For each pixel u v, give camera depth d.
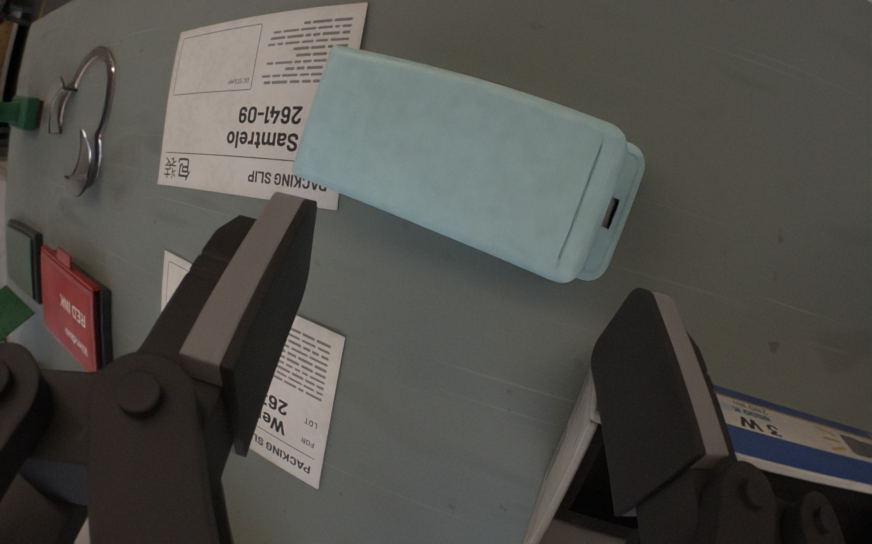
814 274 0.104
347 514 0.176
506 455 0.147
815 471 0.073
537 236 0.100
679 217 0.118
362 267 0.155
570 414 0.137
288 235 0.063
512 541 0.151
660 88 0.114
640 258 0.124
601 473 0.129
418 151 0.107
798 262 0.106
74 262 0.231
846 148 0.094
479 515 0.154
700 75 0.109
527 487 0.146
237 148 0.166
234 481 0.199
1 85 1.724
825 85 0.093
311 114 0.117
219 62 0.165
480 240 0.105
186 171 0.179
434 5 0.133
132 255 0.202
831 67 0.091
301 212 0.068
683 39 0.109
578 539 0.113
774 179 0.106
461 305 0.145
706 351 0.120
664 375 0.066
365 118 0.110
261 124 0.161
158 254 0.193
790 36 0.095
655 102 0.116
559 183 0.097
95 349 0.209
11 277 0.270
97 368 0.212
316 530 0.185
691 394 0.060
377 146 0.110
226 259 0.062
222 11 0.163
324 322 0.163
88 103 0.208
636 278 0.125
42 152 0.241
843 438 0.092
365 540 0.175
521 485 0.147
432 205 0.108
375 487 0.168
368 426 0.164
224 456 0.052
